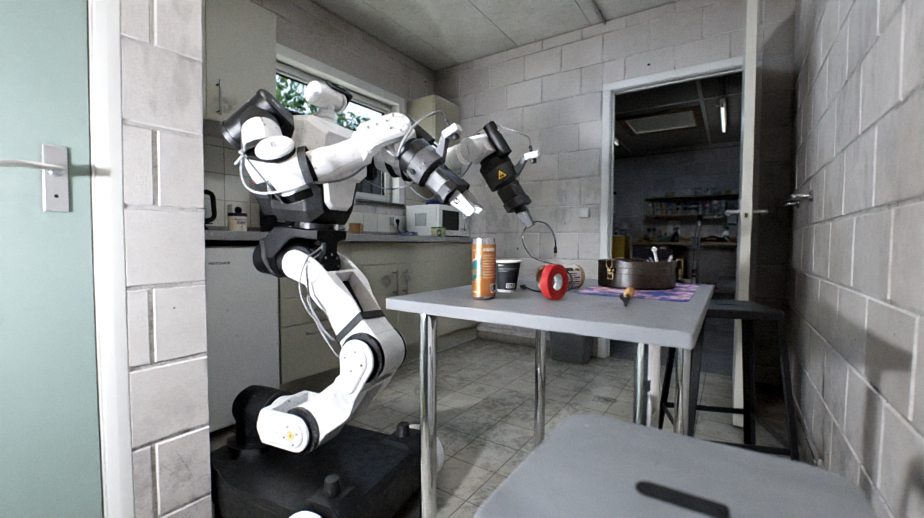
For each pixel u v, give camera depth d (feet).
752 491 1.126
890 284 2.800
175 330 3.605
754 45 5.880
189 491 3.730
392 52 11.068
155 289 3.475
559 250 10.484
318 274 3.800
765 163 8.014
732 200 20.730
